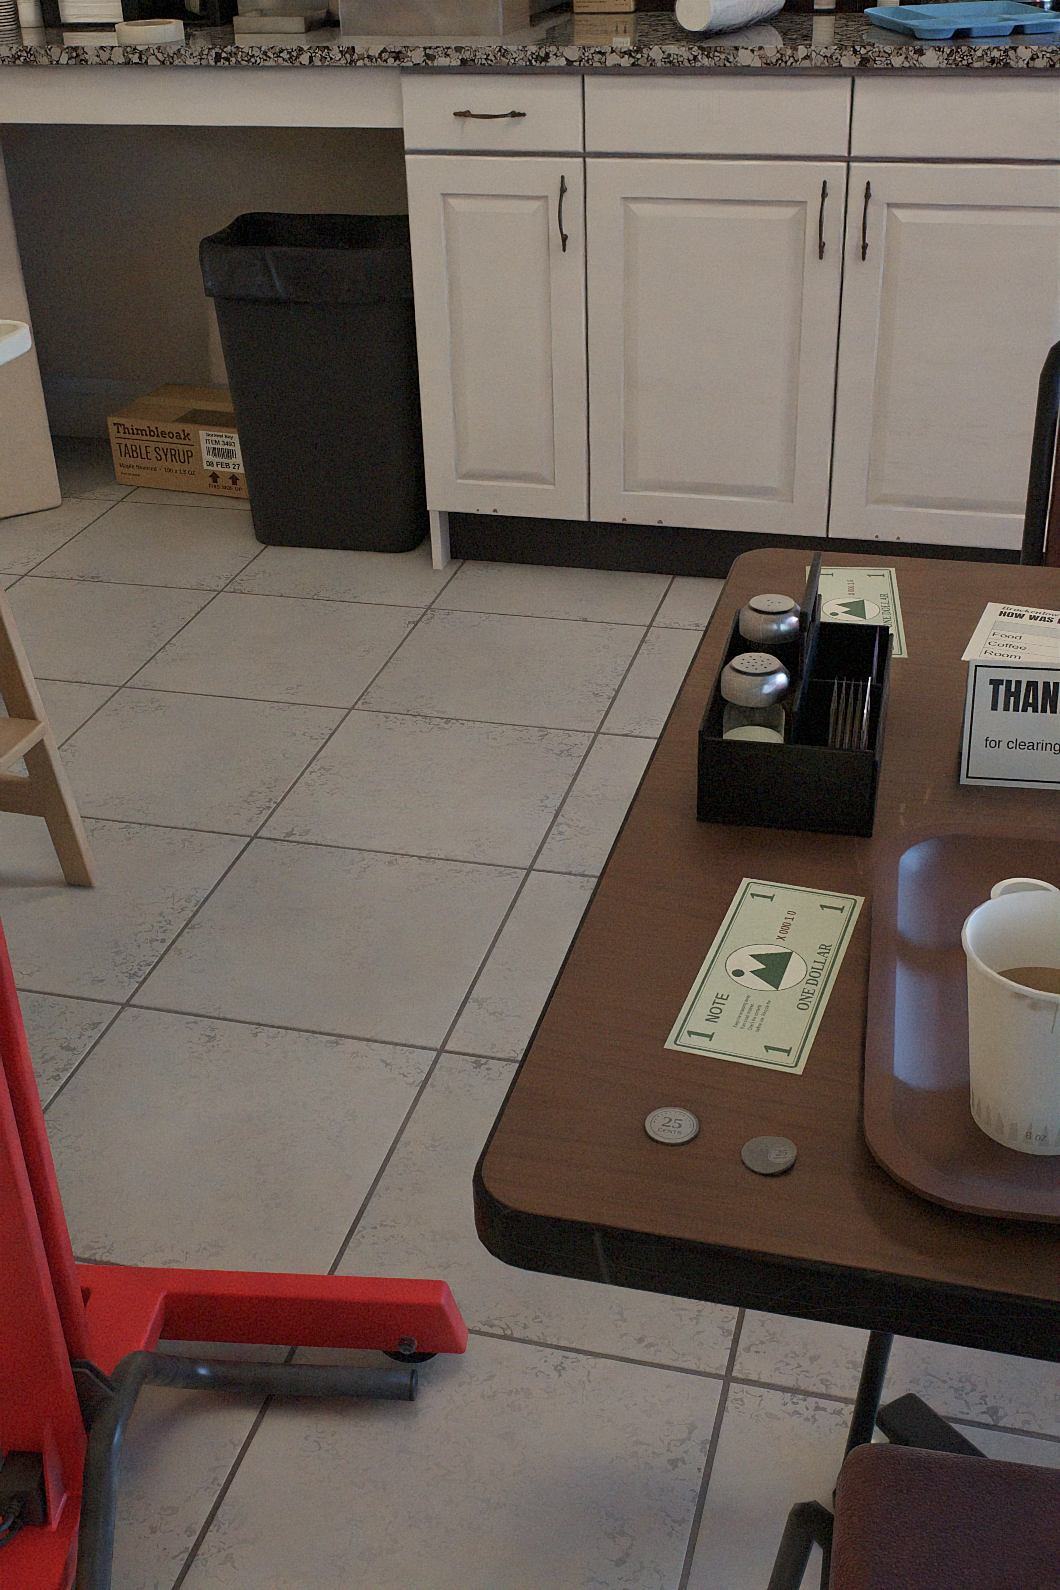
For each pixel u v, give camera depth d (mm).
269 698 2845
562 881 2344
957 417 2879
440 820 2493
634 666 2904
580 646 2978
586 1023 855
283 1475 1532
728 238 2835
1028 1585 902
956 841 957
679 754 1088
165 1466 1545
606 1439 1554
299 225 3317
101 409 3991
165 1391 1617
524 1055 838
